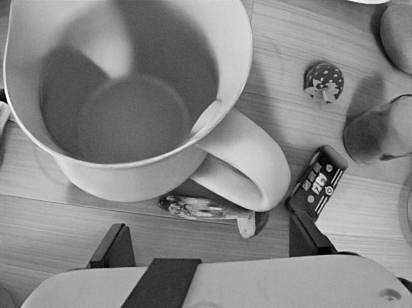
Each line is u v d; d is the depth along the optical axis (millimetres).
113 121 206
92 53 174
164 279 76
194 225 221
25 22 94
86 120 201
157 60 200
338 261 85
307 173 235
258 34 242
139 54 195
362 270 81
